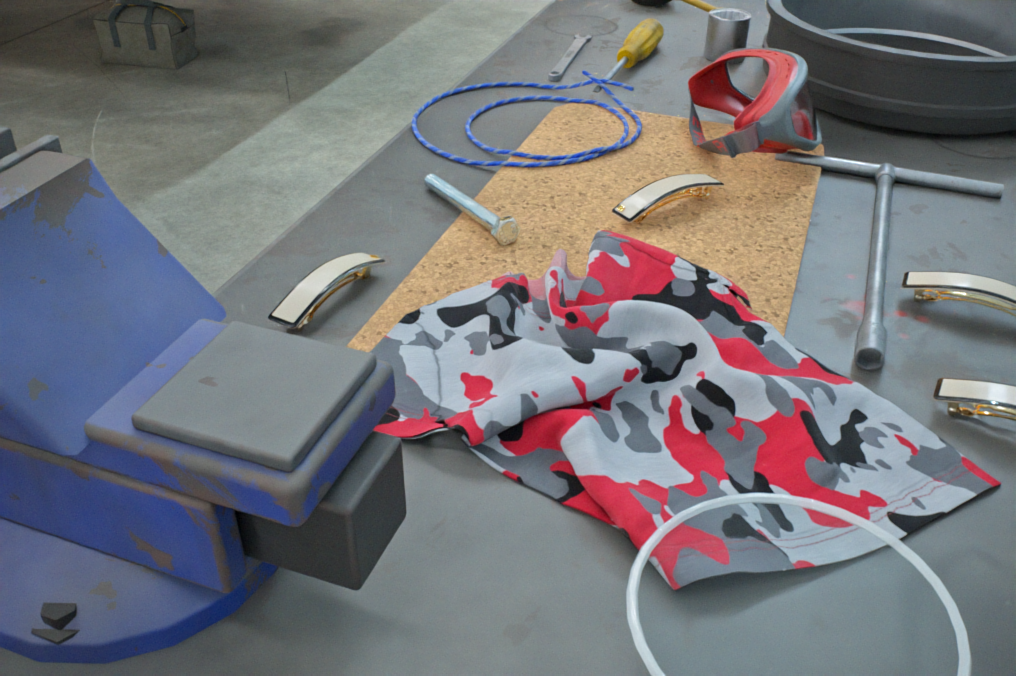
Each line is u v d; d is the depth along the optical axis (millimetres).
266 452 343
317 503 357
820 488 482
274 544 389
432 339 583
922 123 842
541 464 498
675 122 869
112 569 402
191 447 355
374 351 572
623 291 612
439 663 401
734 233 700
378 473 381
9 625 396
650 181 769
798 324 611
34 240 384
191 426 354
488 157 813
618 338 555
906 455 506
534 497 482
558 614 423
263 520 383
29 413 353
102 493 381
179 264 431
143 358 396
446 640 411
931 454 506
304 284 606
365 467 382
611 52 1038
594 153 802
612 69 941
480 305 596
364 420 381
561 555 451
